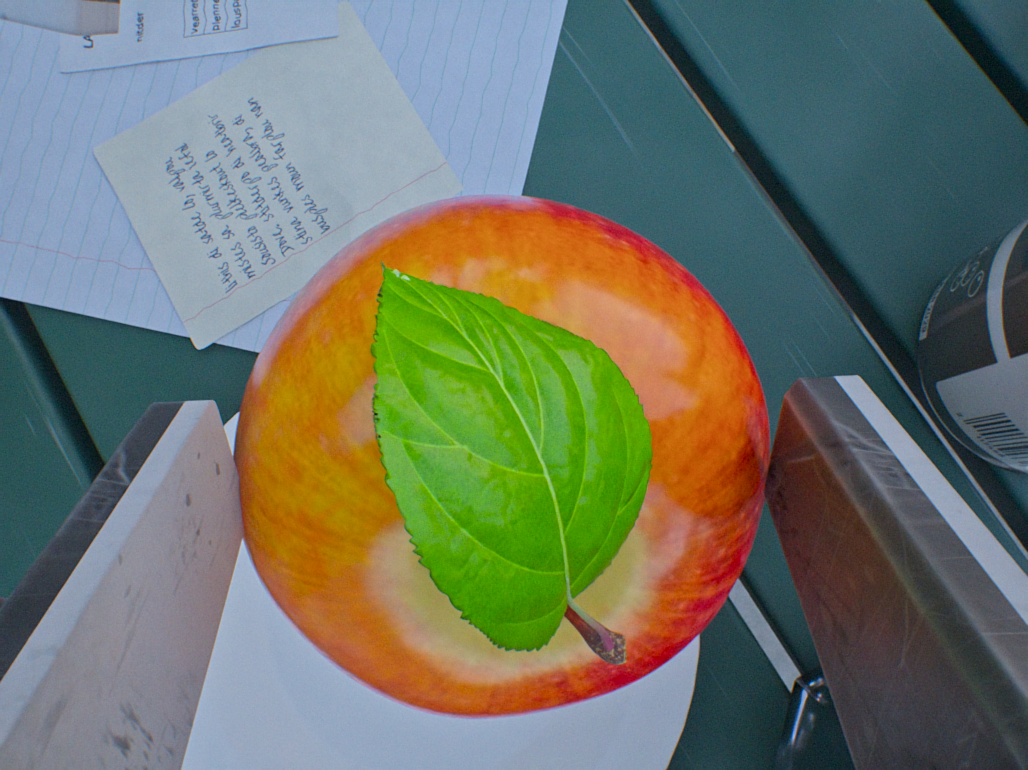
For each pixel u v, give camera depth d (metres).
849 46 0.240
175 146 0.257
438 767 0.221
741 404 0.101
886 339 0.234
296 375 0.097
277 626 0.232
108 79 0.264
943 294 0.204
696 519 0.100
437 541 0.073
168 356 0.249
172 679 0.083
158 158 0.257
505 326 0.086
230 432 0.227
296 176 0.251
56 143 0.262
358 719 0.226
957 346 0.189
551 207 0.109
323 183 0.250
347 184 0.249
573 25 0.250
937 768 0.065
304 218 0.249
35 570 0.071
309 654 0.230
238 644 0.227
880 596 0.074
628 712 0.207
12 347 0.255
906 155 0.233
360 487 0.093
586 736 0.212
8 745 0.056
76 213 0.258
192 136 0.257
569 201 0.242
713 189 0.238
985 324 0.175
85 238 0.256
